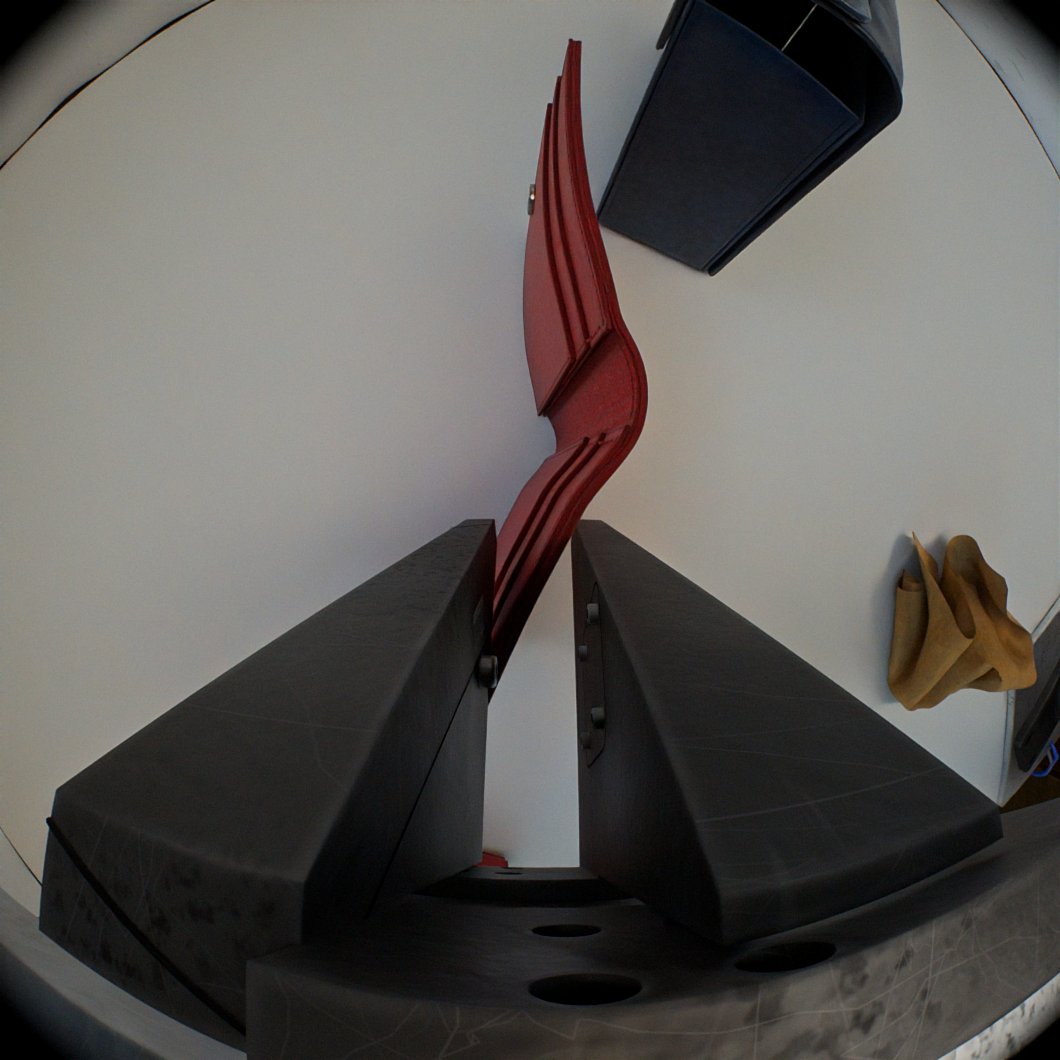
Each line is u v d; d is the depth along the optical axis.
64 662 0.196
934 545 0.240
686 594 0.056
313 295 0.193
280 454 0.200
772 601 0.231
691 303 0.211
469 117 0.189
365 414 0.203
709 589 0.226
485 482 0.211
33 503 0.184
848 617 0.237
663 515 0.220
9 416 0.175
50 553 0.189
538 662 0.222
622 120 0.196
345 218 0.190
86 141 0.154
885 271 0.218
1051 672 0.267
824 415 0.223
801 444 0.223
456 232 0.197
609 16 0.184
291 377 0.197
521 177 0.196
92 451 0.187
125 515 0.194
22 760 0.196
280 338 0.194
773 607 0.231
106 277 0.176
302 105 0.177
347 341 0.198
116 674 0.201
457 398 0.206
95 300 0.176
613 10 0.183
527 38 0.183
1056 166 0.224
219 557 0.202
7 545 0.183
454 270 0.199
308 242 0.190
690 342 0.213
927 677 0.203
